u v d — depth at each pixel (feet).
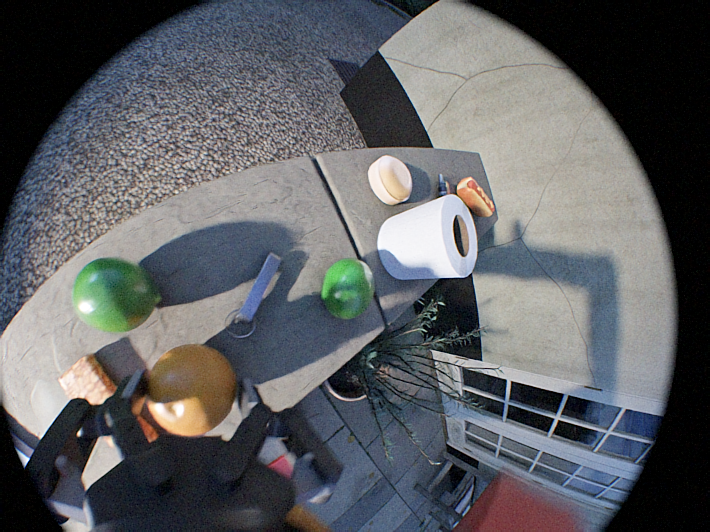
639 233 0.565
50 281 0.254
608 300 1.118
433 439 5.188
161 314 0.457
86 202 0.955
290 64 1.698
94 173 0.927
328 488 0.261
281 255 0.628
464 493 4.407
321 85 2.006
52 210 0.726
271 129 1.808
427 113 1.655
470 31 0.588
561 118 0.686
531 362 2.328
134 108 0.937
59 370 0.279
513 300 2.205
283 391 0.675
